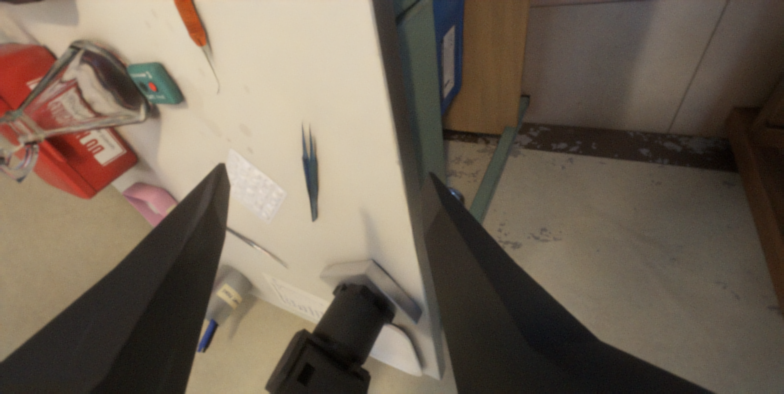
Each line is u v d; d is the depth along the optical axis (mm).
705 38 701
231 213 425
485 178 731
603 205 729
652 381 56
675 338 517
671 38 726
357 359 322
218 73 246
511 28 702
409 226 267
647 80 797
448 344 98
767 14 639
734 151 706
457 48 735
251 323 680
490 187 707
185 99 291
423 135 303
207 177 87
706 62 726
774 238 524
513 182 833
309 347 289
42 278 554
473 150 958
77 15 279
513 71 759
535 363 64
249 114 263
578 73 854
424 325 385
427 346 426
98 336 54
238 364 621
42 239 544
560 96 912
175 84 282
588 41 798
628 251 638
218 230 88
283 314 681
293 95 225
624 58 789
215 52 231
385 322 357
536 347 64
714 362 485
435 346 418
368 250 324
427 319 371
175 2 202
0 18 349
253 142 288
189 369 83
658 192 726
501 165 752
